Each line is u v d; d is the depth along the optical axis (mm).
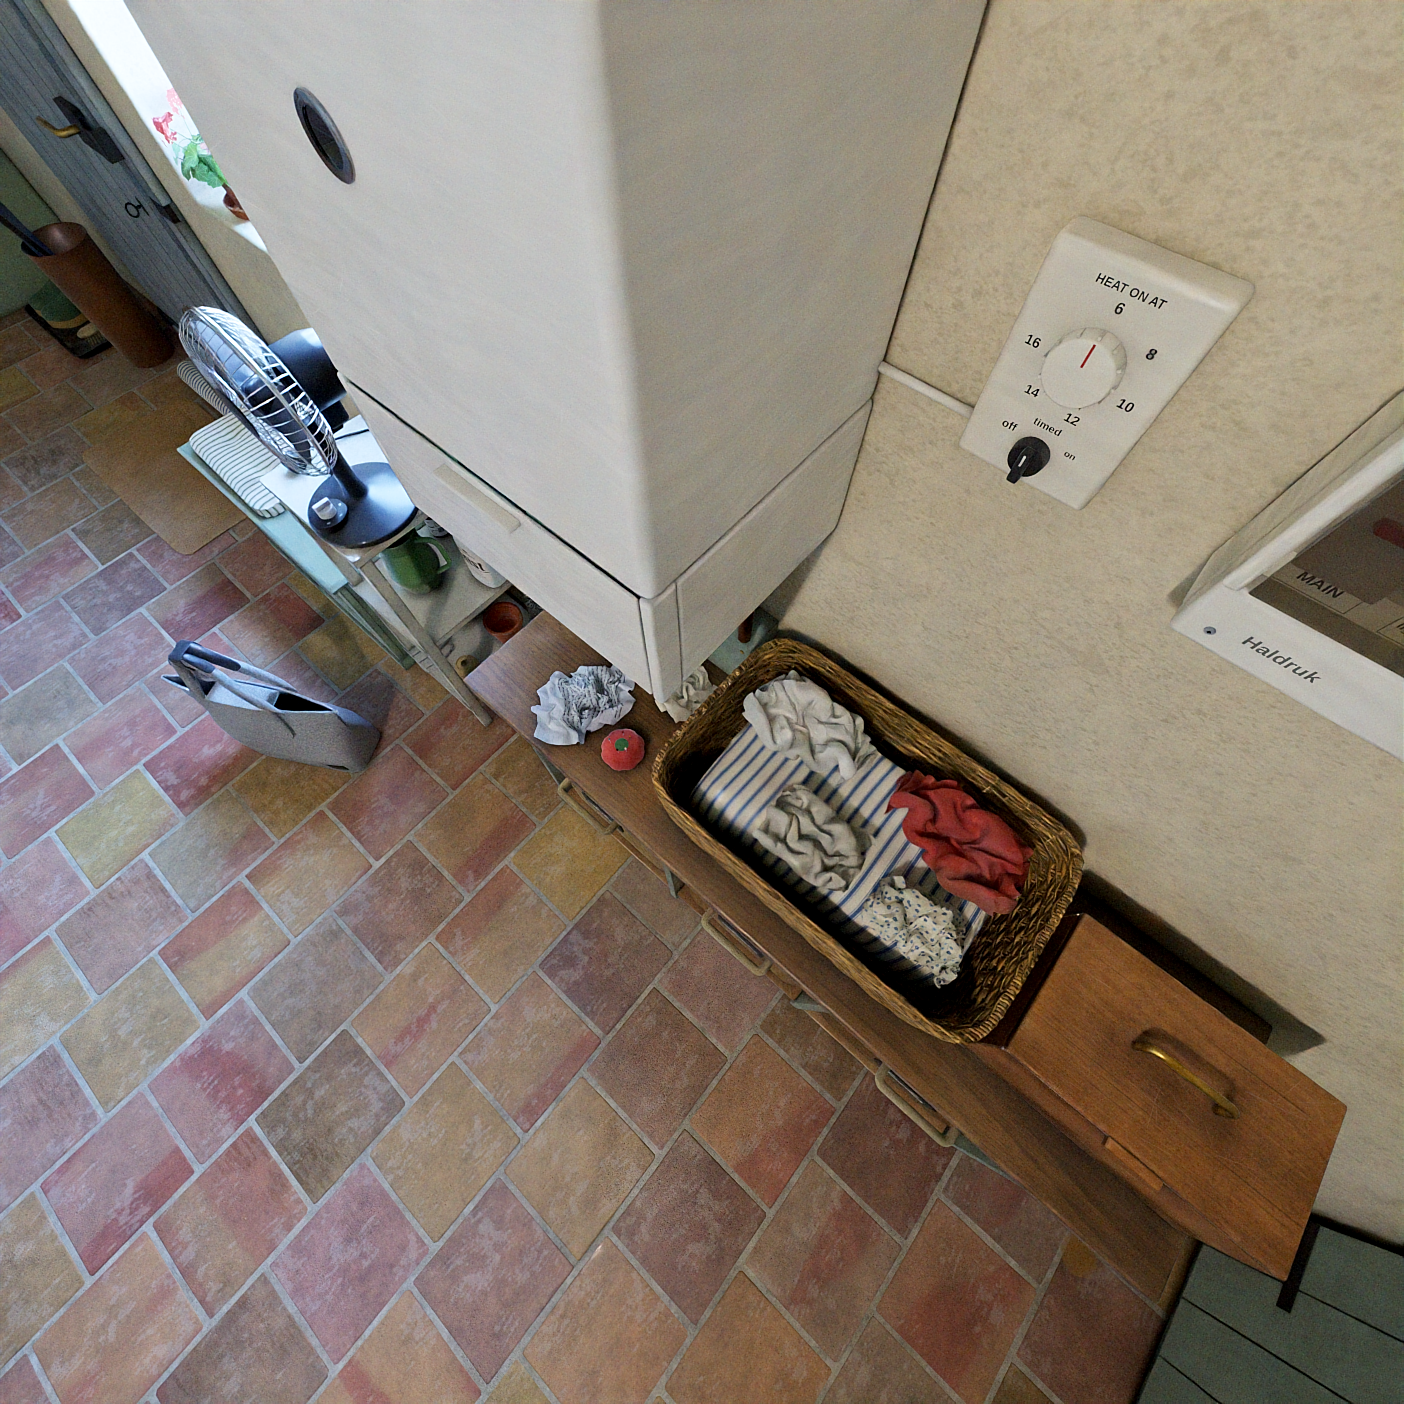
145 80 1241
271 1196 1389
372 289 399
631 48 200
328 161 324
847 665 914
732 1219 1371
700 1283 1325
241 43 305
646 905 1655
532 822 1752
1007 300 435
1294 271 333
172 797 1785
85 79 1286
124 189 1560
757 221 296
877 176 350
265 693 1549
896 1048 813
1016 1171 756
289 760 1825
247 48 305
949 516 600
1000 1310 1305
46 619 2045
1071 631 598
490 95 223
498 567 667
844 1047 1430
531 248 267
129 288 2412
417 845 1726
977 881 746
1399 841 522
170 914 1647
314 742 1643
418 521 1209
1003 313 443
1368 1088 785
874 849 784
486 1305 1309
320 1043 1518
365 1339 1287
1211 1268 1234
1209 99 311
